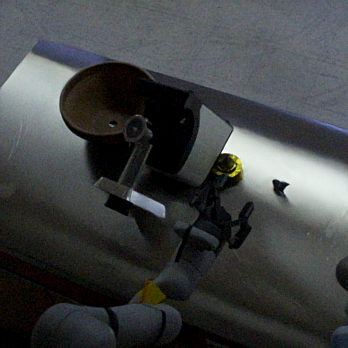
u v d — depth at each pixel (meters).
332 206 1.839
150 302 1.249
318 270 1.726
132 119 1.722
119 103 2.079
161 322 1.198
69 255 1.797
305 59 3.465
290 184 1.890
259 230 1.808
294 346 1.608
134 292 1.722
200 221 1.348
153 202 1.760
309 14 3.671
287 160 1.940
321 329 1.629
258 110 2.058
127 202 1.719
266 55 3.497
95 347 0.920
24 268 1.950
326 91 3.326
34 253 1.806
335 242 1.772
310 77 3.388
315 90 3.334
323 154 1.945
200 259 1.303
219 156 1.875
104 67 2.043
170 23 3.685
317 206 1.842
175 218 1.847
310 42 3.539
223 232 1.376
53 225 1.856
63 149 2.012
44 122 2.080
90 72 2.039
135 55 3.551
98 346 0.922
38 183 1.943
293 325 1.641
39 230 1.848
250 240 1.792
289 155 1.950
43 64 2.233
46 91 2.158
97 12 3.779
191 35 3.618
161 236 1.816
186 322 1.667
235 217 1.837
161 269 1.757
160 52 3.553
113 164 1.968
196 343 1.803
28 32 3.717
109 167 1.962
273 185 1.883
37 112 2.107
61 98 1.957
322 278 1.712
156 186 1.913
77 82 2.026
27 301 2.173
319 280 1.709
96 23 3.723
